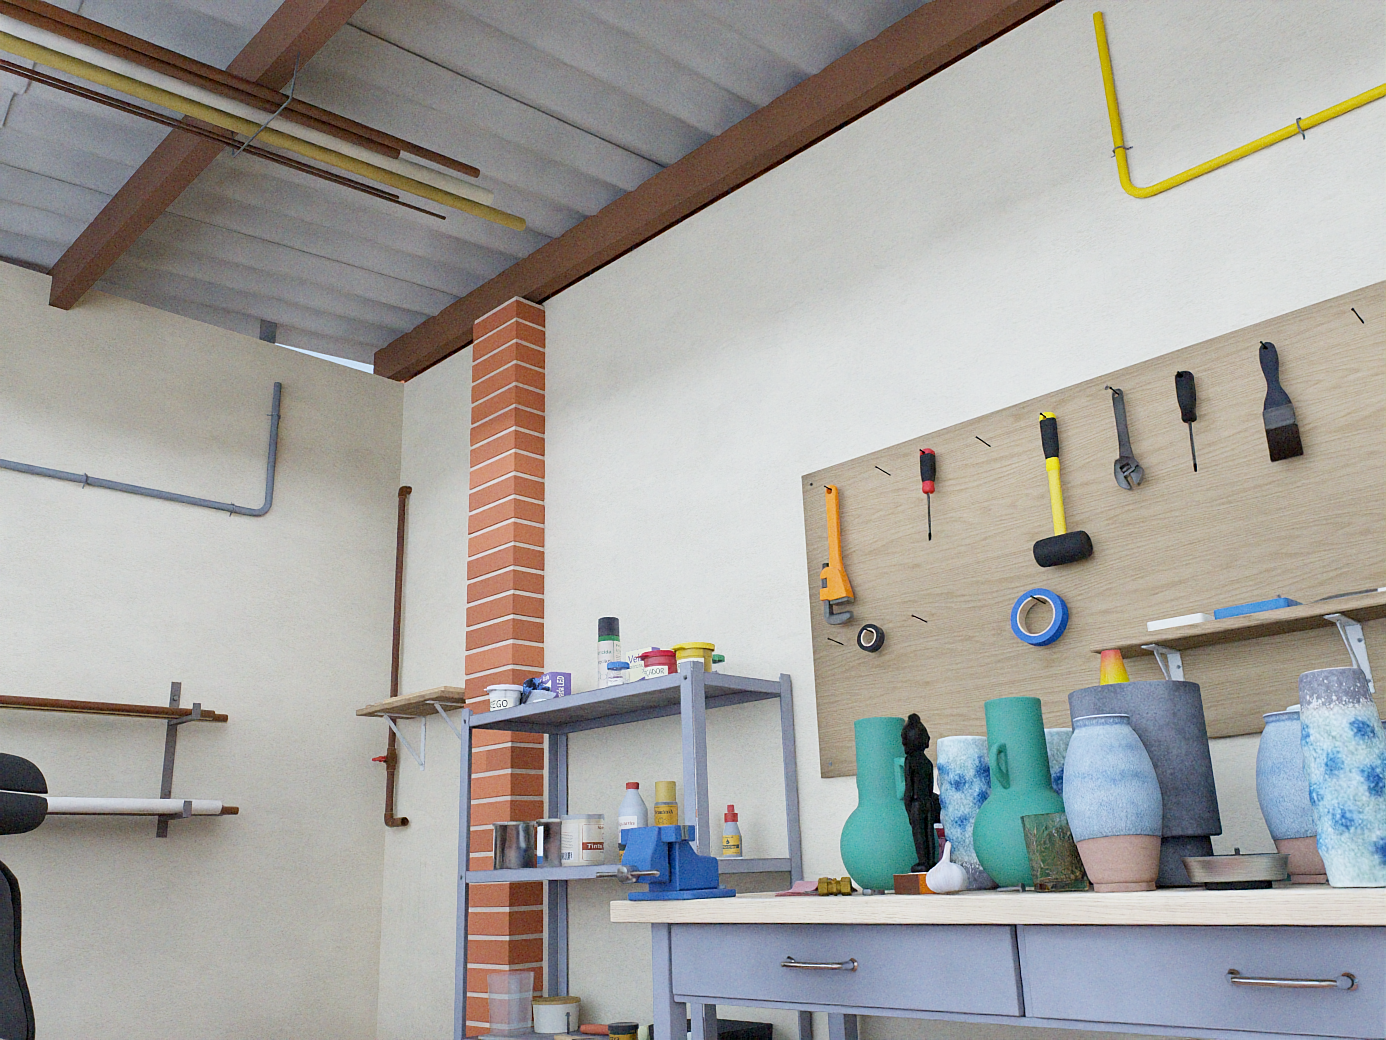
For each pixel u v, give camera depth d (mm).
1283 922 1315
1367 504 1909
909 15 2762
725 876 2777
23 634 3241
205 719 3481
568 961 3119
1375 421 1924
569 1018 2876
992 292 2538
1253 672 1988
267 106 2491
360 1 2342
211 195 3329
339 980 3657
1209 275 2192
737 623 2903
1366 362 1951
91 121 2942
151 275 3721
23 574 3277
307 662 3830
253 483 3840
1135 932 1485
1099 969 1510
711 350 3163
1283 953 1360
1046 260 2455
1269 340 2073
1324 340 2006
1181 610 2097
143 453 3601
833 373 2828
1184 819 1587
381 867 3848
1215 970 1409
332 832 3755
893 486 2614
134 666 3434
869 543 2632
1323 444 1976
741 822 2772
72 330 3533
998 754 1762
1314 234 2067
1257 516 2032
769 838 2702
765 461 2938
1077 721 1582
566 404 3599
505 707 3053
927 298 2664
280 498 3897
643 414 3321
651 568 3173
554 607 3451
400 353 4273
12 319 3416
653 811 2993
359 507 4107
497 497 3562
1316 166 2087
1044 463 2351
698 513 3079
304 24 2411
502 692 3061
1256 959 1379
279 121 2556
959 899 1610
